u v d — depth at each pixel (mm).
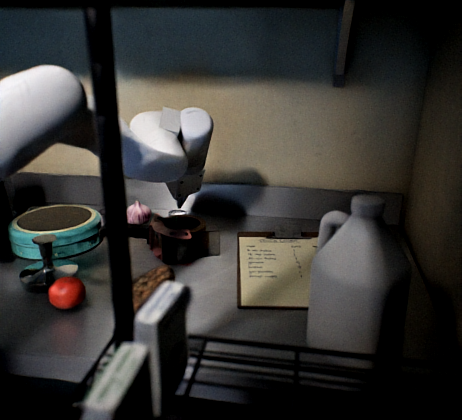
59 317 746
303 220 1142
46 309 768
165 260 910
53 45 1123
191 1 1036
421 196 982
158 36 1074
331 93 1053
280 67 1052
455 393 596
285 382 610
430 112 955
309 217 1145
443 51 892
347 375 535
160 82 1110
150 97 1127
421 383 523
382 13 981
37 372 677
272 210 1155
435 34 961
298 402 617
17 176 1244
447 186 808
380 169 1094
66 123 596
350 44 1012
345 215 632
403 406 591
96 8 432
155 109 1135
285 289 821
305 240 1018
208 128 865
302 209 1141
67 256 942
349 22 907
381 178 1100
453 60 825
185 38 1065
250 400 629
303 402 615
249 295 801
